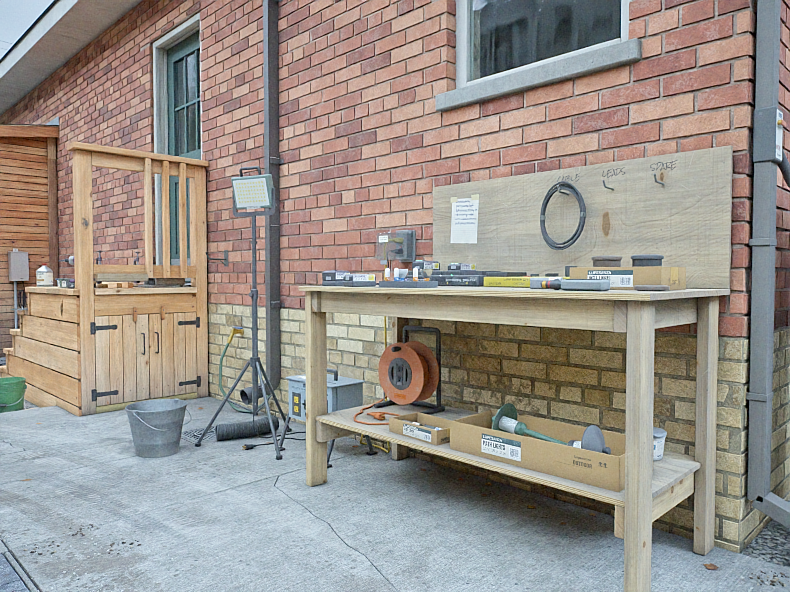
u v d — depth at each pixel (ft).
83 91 20.636
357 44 10.525
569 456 5.772
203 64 14.531
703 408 6.272
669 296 5.167
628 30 7.330
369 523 7.150
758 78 6.232
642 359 5.047
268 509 7.568
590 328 5.422
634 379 5.061
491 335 8.632
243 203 10.395
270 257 12.226
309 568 6.041
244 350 13.503
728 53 6.345
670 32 6.760
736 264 6.341
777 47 6.224
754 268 6.301
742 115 6.269
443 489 8.286
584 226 7.447
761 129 6.207
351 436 10.920
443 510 7.544
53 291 13.364
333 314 11.213
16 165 22.052
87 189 12.596
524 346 8.238
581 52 7.775
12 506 7.672
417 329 8.989
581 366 7.653
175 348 14.027
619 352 7.281
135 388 13.402
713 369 6.337
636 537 5.082
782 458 7.618
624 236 7.088
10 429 11.545
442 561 6.197
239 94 13.371
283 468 9.179
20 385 13.946
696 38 6.567
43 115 24.097
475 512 7.480
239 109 13.388
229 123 13.758
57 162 22.906
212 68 14.209
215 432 10.833
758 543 6.629
